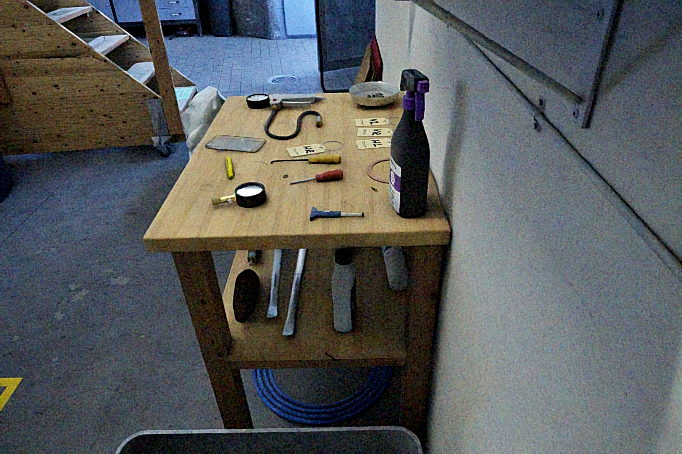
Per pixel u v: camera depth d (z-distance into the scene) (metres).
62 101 2.863
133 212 2.470
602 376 0.343
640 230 0.283
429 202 0.916
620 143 0.313
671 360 0.267
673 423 0.266
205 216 0.898
